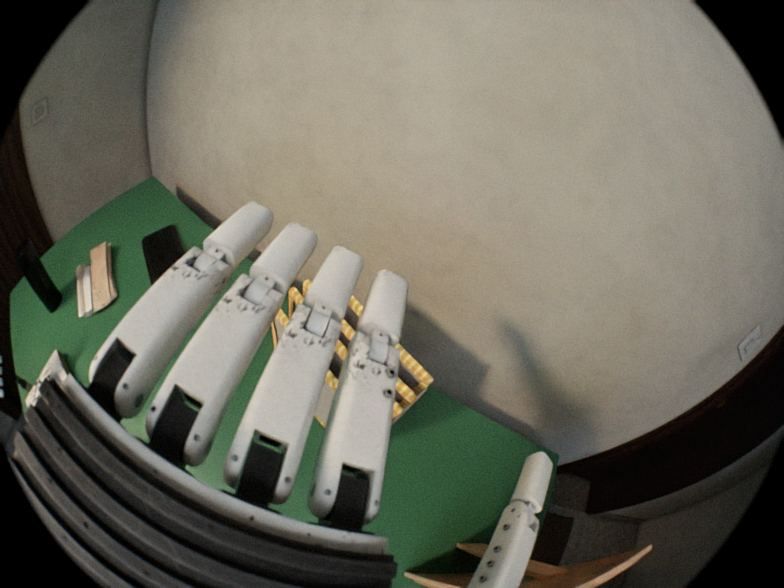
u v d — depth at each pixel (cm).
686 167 14.7
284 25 26.4
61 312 23.8
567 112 21.5
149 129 64.5
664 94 11.4
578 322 37.0
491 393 58.3
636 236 24.7
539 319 40.8
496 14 16.9
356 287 57.8
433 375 64.3
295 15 24.6
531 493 7.0
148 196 55.0
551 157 26.1
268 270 7.4
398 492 34.5
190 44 32.6
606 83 16.0
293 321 6.8
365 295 58.0
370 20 23.1
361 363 7.0
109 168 57.2
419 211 40.2
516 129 26.3
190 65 37.5
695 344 23.8
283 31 27.3
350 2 21.4
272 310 6.8
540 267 35.7
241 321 5.9
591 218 27.6
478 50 21.5
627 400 38.9
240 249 7.5
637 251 25.6
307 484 31.3
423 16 20.6
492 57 21.4
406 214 41.6
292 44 28.9
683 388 28.4
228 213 66.1
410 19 21.5
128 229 45.5
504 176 30.9
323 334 7.6
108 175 58.6
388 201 41.7
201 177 63.1
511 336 45.8
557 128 23.5
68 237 32.8
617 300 31.1
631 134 18.0
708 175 12.3
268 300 6.7
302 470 32.6
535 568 15.2
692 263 19.9
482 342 50.1
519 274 38.2
